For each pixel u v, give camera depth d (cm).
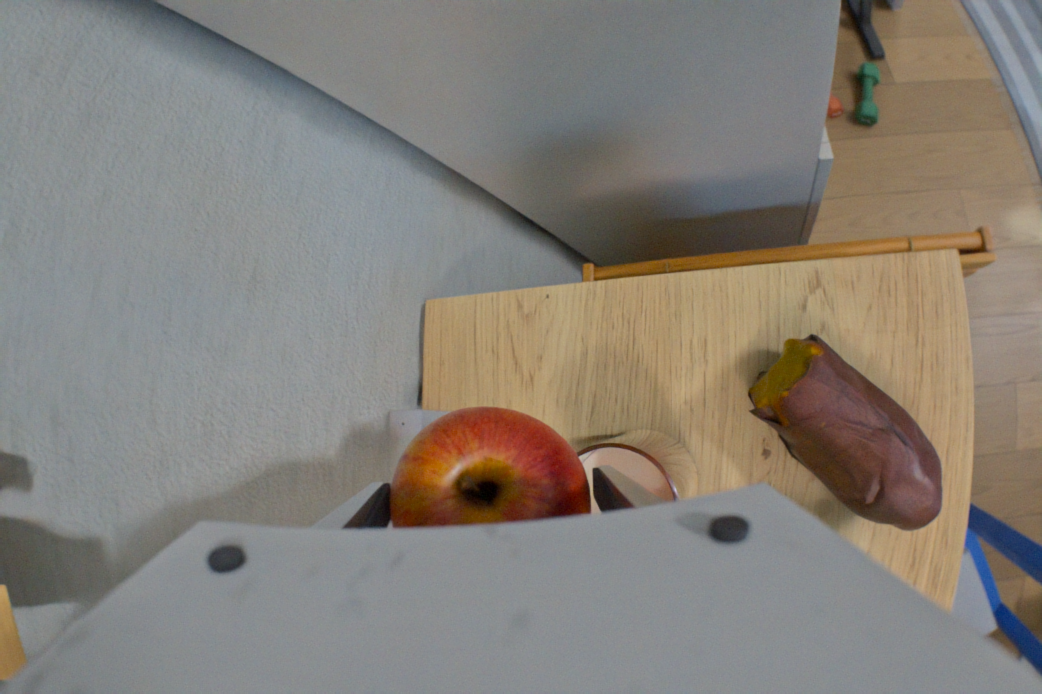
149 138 21.5
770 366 27.3
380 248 40.8
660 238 71.8
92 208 18.4
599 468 13.6
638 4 23.9
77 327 17.7
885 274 23.8
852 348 24.5
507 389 37.4
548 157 46.0
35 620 11.5
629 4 24.0
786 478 25.5
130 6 18.3
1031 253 67.1
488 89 34.1
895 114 90.1
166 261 23.1
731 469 27.5
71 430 16.7
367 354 38.6
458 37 27.6
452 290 50.3
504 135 41.6
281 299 31.1
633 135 40.8
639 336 32.3
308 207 33.6
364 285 38.8
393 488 12.5
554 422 34.8
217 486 24.7
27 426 14.3
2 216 13.3
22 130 13.8
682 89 32.7
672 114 36.6
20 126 13.6
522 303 37.8
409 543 5.8
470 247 53.9
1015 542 37.7
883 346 23.4
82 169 17.6
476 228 55.3
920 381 21.7
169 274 23.2
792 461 25.5
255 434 28.1
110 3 16.9
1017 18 64.0
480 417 13.2
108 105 18.5
